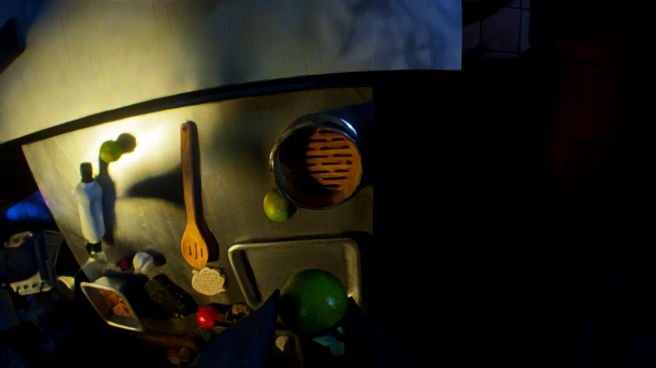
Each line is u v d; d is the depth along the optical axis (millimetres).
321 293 141
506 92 1042
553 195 1243
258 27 300
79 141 437
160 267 571
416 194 1329
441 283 1603
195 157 434
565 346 561
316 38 301
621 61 843
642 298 510
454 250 1474
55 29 302
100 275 623
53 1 280
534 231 1097
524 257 858
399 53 300
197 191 464
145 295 633
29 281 307
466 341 1901
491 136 1146
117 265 548
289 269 529
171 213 494
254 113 392
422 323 1806
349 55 308
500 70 1001
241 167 435
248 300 556
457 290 1625
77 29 303
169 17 297
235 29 302
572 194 1225
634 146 1026
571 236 1089
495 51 968
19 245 311
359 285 505
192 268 559
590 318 504
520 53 949
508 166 1204
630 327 486
